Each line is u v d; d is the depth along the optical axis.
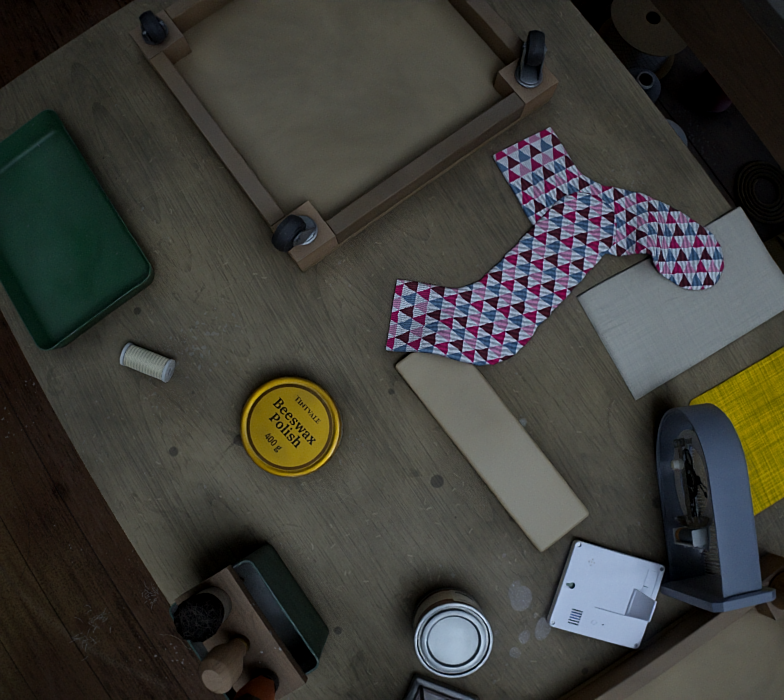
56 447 1.430
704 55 0.756
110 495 0.808
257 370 0.828
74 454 1.428
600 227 0.839
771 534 0.795
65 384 0.826
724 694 0.757
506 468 0.794
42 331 0.823
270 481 0.810
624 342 0.828
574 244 0.837
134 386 0.826
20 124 0.875
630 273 0.840
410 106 0.860
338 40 0.873
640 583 0.773
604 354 0.828
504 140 0.866
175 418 0.820
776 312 0.830
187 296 0.840
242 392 0.824
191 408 0.822
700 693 0.758
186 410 0.821
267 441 0.765
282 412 0.769
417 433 0.816
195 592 0.657
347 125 0.857
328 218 0.840
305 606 0.755
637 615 0.755
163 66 0.828
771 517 0.798
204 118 0.817
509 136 0.866
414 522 0.802
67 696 1.353
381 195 0.802
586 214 0.842
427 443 0.815
